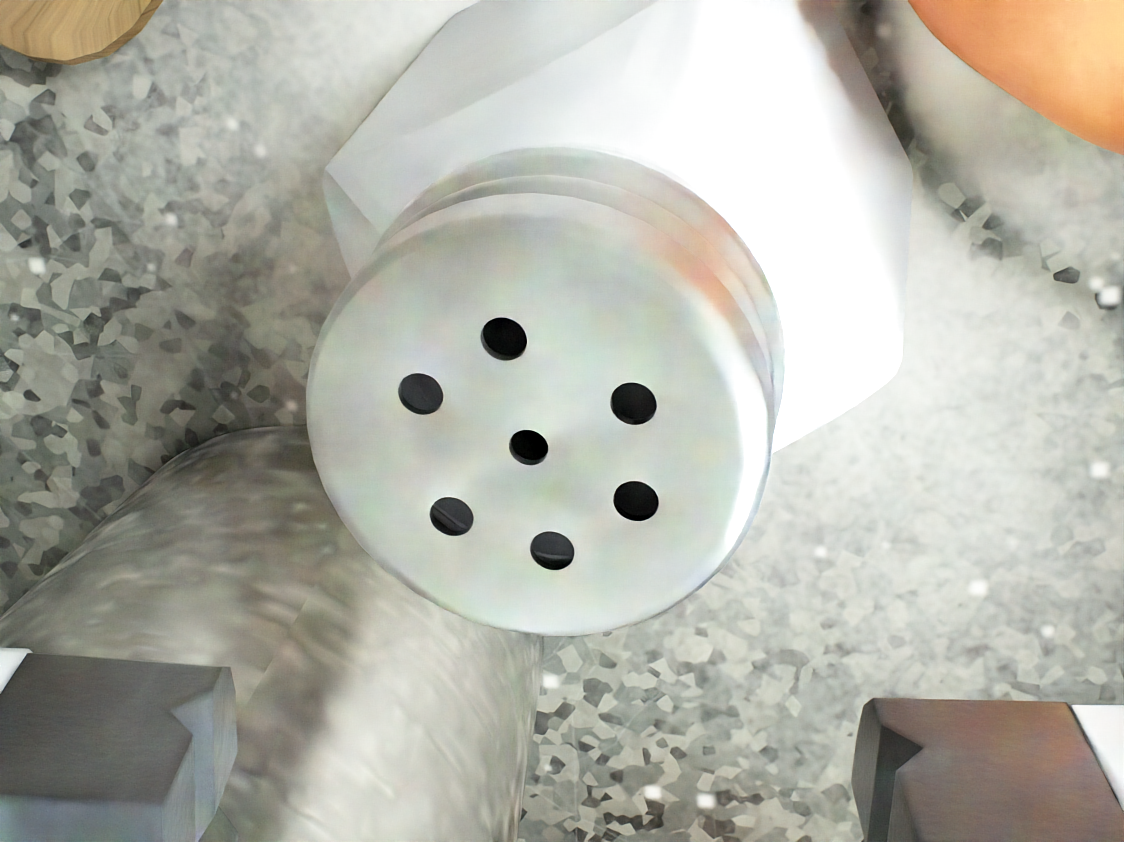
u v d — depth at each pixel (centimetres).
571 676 29.1
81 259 27.4
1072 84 19.4
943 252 24.9
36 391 28.6
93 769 8.2
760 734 28.9
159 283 27.4
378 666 23.0
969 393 25.8
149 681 9.1
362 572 24.5
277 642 22.3
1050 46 19.1
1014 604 27.1
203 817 9.1
